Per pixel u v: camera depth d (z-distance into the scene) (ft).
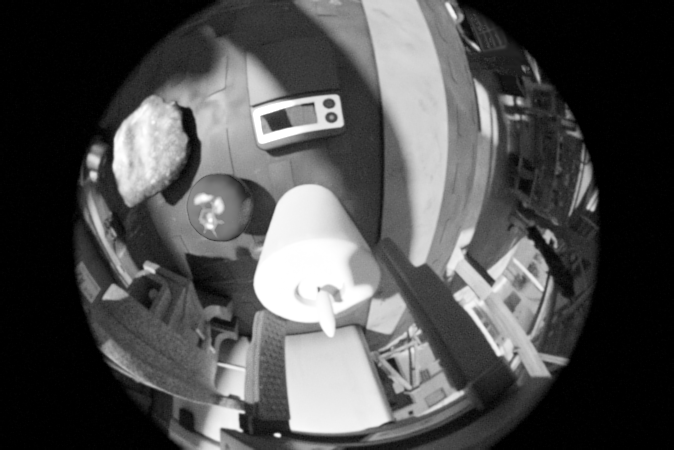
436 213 0.641
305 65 0.228
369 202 0.567
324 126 0.352
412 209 0.599
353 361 0.796
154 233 0.373
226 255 0.550
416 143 0.450
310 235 0.221
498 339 6.847
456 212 0.783
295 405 0.497
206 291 0.624
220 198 0.288
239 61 0.179
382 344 1.709
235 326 0.725
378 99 0.365
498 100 1.712
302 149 0.423
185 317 0.284
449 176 0.572
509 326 1.334
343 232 0.247
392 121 0.398
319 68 0.241
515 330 1.116
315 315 0.315
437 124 0.412
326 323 0.208
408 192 0.553
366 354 0.846
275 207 0.502
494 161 3.266
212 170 0.373
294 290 0.283
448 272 5.969
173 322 0.215
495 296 2.103
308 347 0.903
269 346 0.212
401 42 0.190
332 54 0.214
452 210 0.729
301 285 0.285
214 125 0.294
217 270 0.572
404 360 9.430
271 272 0.226
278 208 0.407
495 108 1.978
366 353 0.854
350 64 0.276
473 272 2.947
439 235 0.761
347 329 1.024
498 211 4.887
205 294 0.587
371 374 0.701
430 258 0.849
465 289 8.731
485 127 2.493
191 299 0.358
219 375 0.555
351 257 0.242
